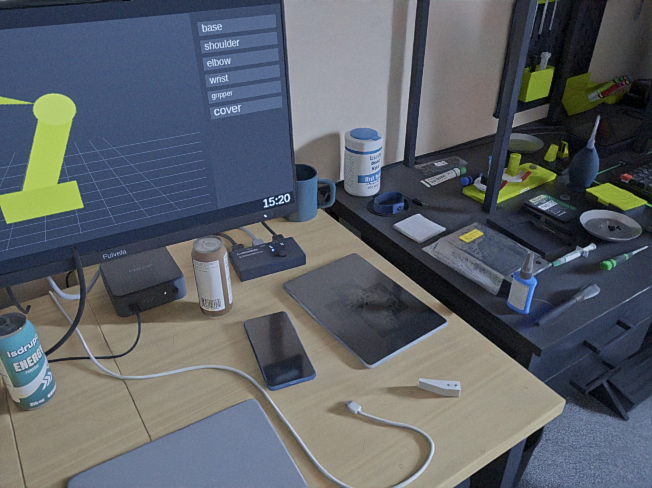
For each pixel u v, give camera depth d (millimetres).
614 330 1037
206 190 759
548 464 1517
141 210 730
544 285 960
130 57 644
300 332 863
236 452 683
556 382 999
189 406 745
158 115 687
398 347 825
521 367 802
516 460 838
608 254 1037
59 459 681
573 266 1006
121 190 706
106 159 681
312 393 762
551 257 1029
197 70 684
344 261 1007
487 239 1025
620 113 1531
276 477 655
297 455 682
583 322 882
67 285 1004
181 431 709
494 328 912
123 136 679
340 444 695
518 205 1188
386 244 1108
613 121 1483
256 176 785
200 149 730
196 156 732
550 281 969
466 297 941
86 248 719
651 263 1013
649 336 1811
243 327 873
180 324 879
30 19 586
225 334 860
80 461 678
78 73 627
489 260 969
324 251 1047
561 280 971
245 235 1093
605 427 1618
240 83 716
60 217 687
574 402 1692
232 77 708
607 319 991
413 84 1233
